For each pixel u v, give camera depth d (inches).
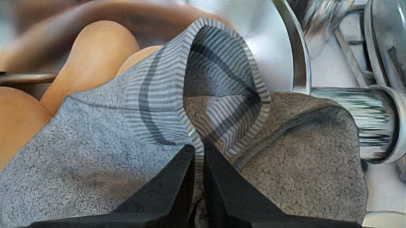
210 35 4.53
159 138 4.62
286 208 4.50
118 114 4.60
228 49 4.73
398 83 10.59
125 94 4.53
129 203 2.89
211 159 3.99
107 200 4.63
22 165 5.57
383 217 5.15
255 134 4.52
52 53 10.63
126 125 4.64
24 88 9.91
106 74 9.26
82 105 5.22
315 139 5.19
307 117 4.64
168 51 4.21
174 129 4.22
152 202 2.92
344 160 5.07
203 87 5.73
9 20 9.18
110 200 4.63
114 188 5.24
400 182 10.11
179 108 3.82
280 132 4.71
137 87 4.42
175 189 3.18
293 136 5.12
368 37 12.82
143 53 6.52
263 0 8.04
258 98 5.10
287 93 5.29
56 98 8.72
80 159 6.04
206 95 5.79
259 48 8.23
